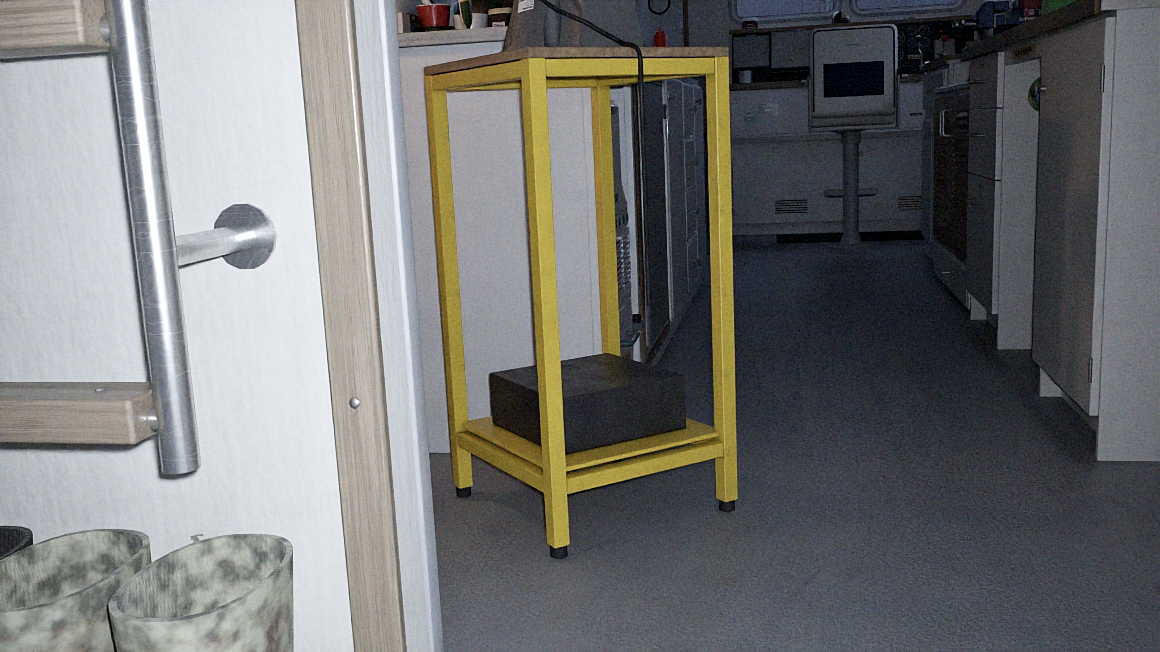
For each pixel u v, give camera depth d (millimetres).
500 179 2234
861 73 5419
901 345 3269
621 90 2719
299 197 875
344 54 830
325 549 932
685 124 3875
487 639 1488
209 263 901
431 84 1925
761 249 5907
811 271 4957
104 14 733
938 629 1456
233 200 886
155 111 742
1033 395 2626
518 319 2284
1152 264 2033
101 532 905
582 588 1640
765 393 2767
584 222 2217
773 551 1747
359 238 856
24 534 906
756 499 1992
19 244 933
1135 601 1511
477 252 2274
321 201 857
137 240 752
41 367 952
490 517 1963
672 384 1913
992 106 3093
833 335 3468
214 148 881
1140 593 1535
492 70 1713
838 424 2455
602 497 2041
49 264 931
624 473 1798
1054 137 2365
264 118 867
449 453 2371
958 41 6456
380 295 890
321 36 831
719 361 1881
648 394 1888
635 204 2763
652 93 3005
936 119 4440
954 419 2452
